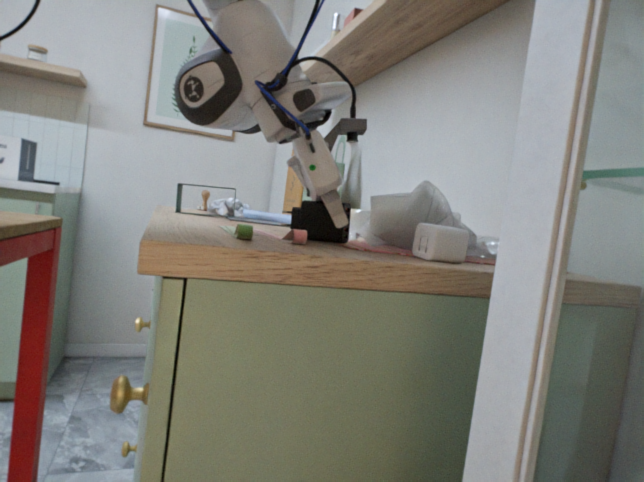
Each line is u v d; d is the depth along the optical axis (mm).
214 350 389
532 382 282
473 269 484
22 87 2162
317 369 425
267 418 412
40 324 738
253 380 404
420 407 471
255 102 570
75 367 2214
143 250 359
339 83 545
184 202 2476
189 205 2487
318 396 428
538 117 295
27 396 743
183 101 588
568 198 271
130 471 1450
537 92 298
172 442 384
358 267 427
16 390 737
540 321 279
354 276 427
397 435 464
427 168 1090
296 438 425
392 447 464
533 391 281
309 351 420
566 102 275
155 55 2339
